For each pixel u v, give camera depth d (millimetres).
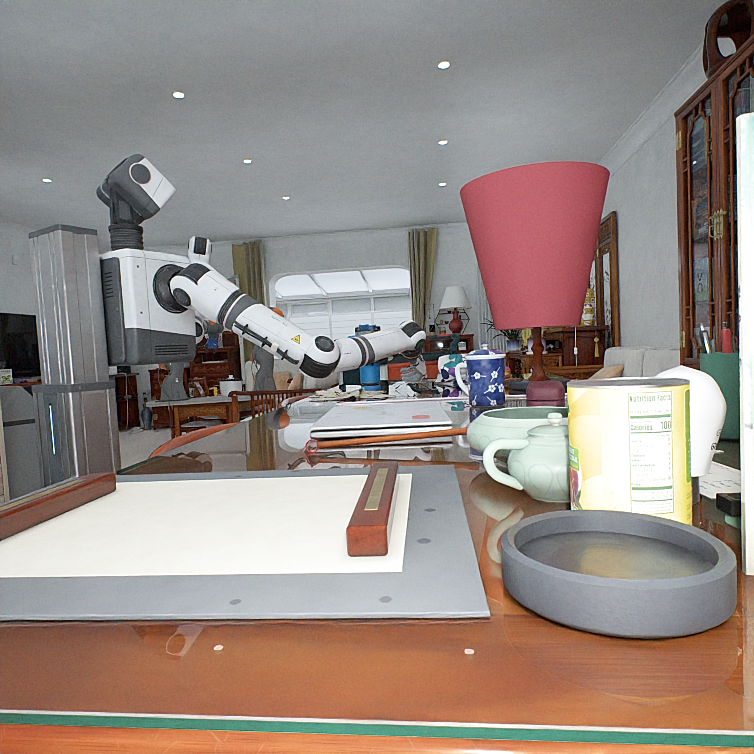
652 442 342
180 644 270
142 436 7199
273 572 330
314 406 1437
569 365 5418
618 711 205
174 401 5040
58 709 224
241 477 596
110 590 317
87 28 2715
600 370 4671
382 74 3321
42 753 210
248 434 985
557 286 1433
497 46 3076
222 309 1261
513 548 286
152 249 8011
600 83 3588
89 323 1255
